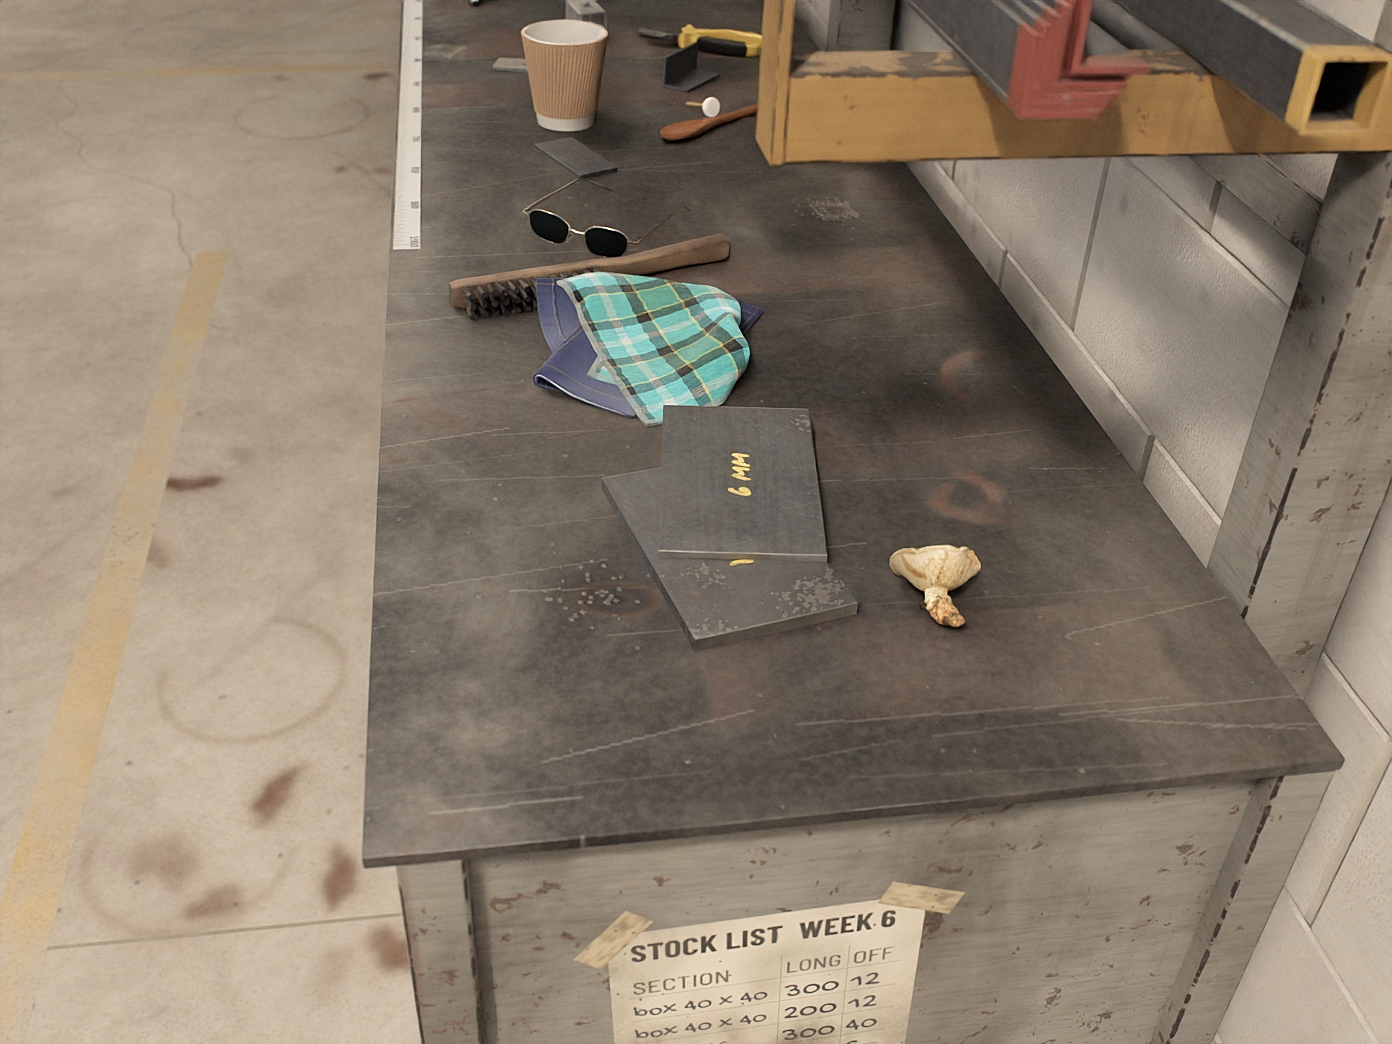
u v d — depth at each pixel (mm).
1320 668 1037
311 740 2041
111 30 4785
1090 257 1381
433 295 1310
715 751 836
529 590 955
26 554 2374
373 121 4129
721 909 865
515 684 877
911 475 1089
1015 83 658
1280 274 1055
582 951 866
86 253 3339
